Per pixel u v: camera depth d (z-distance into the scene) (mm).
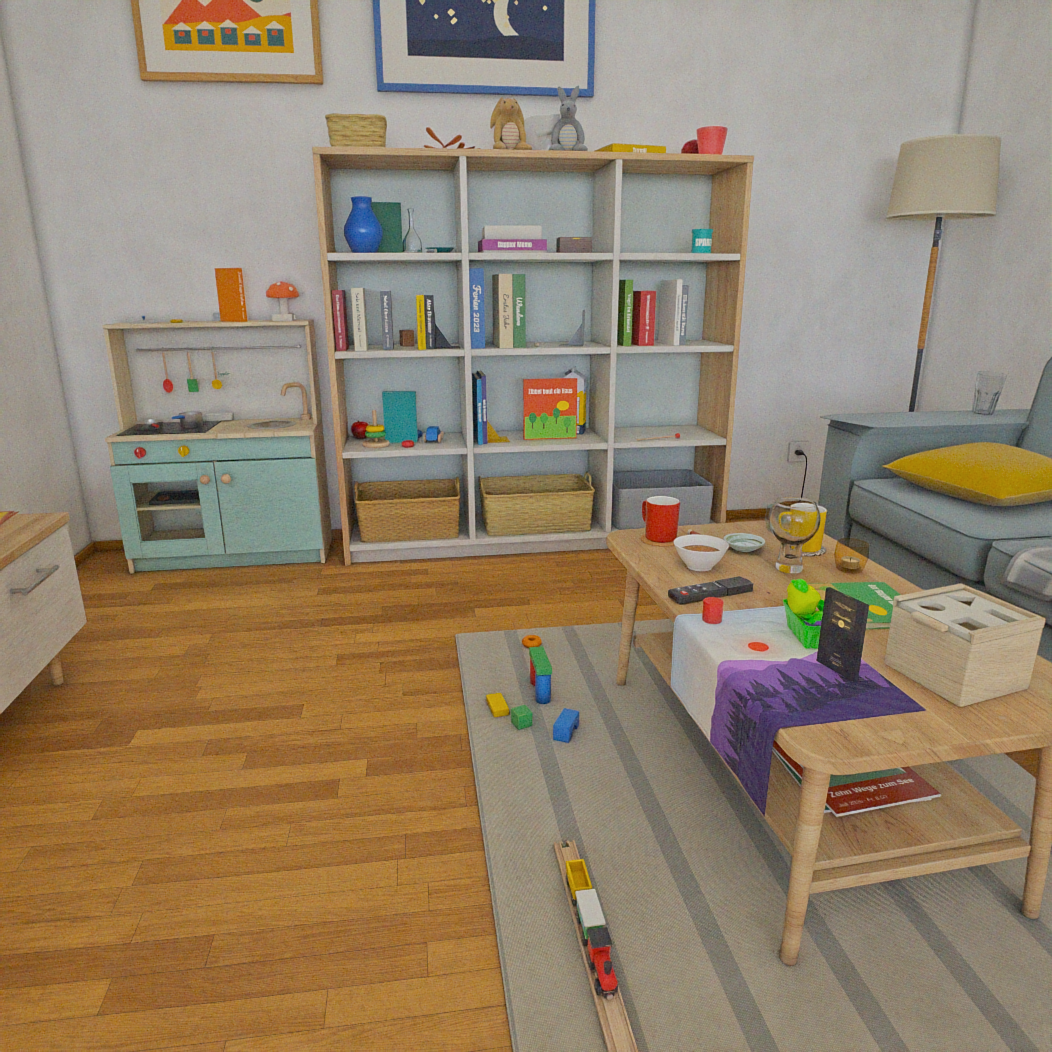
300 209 2768
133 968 1164
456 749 1724
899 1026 1058
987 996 1100
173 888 1323
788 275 3111
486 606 2489
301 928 1241
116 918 1258
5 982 1136
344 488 2765
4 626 1640
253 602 2527
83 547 2939
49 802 1543
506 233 2640
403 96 2705
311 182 2746
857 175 3028
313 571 2799
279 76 2606
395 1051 1037
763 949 1188
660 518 1786
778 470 3372
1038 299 2686
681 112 2859
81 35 2504
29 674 1735
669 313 2859
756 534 1879
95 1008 1097
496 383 3058
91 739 1762
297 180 2738
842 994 1109
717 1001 1101
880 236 3118
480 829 1470
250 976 1152
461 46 2666
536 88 2737
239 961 1178
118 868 1368
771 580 1588
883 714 1090
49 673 2064
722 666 1234
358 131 2470
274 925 1246
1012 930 1214
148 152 2639
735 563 1686
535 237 2655
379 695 1953
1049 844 1193
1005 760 1654
